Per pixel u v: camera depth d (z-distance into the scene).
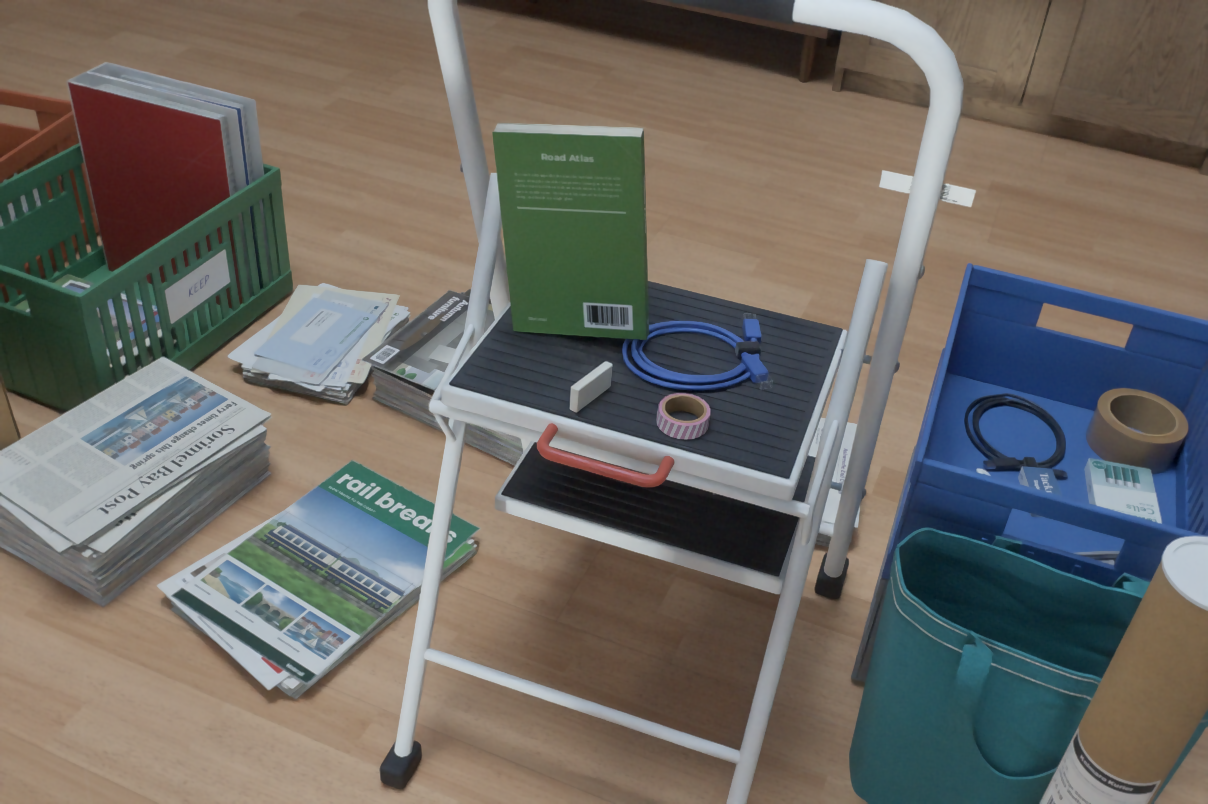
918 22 0.769
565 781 1.210
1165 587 0.785
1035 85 2.447
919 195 0.876
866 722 1.163
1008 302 1.431
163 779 1.181
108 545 1.303
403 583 1.373
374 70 2.576
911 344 1.873
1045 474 1.341
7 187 1.659
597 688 1.305
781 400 1.005
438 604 1.386
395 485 1.503
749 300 1.944
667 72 2.667
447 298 1.746
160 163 1.696
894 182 0.903
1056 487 1.324
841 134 2.469
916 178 0.868
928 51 0.771
